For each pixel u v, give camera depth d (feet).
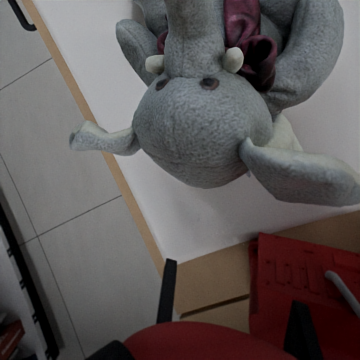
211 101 0.727
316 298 1.075
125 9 1.419
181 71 0.791
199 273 1.438
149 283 4.544
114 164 1.513
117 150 0.826
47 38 1.554
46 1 1.533
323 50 0.971
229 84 0.757
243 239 1.365
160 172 1.446
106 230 4.674
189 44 0.791
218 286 1.418
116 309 4.728
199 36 0.791
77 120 4.654
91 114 1.524
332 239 1.268
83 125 0.862
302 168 0.613
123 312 4.699
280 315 1.095
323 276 1.148
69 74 1.538
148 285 4.551
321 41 0.976
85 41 1.494
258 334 1.123
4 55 4.911
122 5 1.421
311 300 1.066
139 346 0.327
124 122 1.476
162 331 0.332
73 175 4.758
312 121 1.240
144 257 4.533
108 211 4.638
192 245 1.434
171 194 1.441
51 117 4.778
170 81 0.795
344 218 1.248
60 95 4.698
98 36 1.472
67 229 4.865
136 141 0.857
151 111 0.786
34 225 5.030
